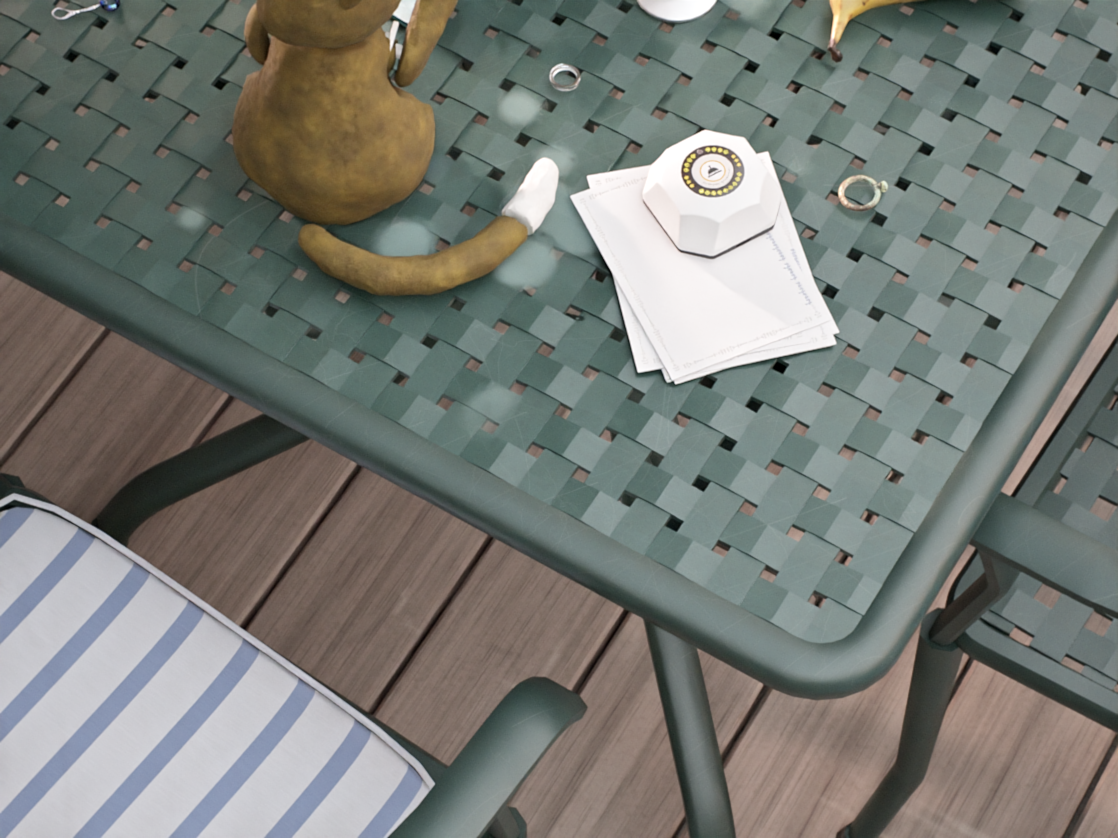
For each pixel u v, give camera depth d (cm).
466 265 178.3
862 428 175.2
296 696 194.0
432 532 253.7
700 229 179.6
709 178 179.8
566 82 189.5
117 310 179.9
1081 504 206.8
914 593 168.9
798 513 171.9
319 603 250.0
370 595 250.4
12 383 262.1
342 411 175.7
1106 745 242.7
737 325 178.3
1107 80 189.3
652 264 180.8
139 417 260.2
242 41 191.5
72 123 187.8
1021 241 182.5
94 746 191.2
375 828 188.4
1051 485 207.6
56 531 200.9
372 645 247.8
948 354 178.0
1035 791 240.3
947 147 186.5
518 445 174.6
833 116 187.9
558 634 248.2
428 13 175.7
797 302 179.3
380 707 244.7
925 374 177.1
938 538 170.8
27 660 194.5
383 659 247.1
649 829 238.6
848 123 187.5
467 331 178.9
